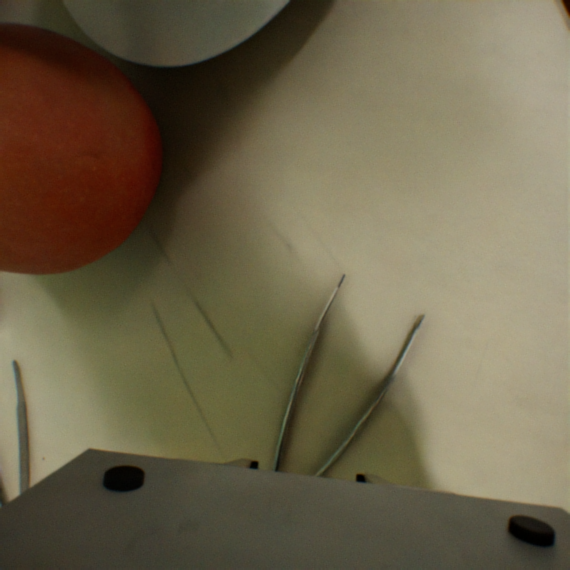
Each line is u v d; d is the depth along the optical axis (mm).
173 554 52
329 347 157
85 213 130
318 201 154
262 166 161
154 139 148
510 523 67
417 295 144
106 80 130
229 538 57
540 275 130
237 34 137
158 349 186
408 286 145
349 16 145
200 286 176
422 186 140
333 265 154
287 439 167
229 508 65
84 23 159
